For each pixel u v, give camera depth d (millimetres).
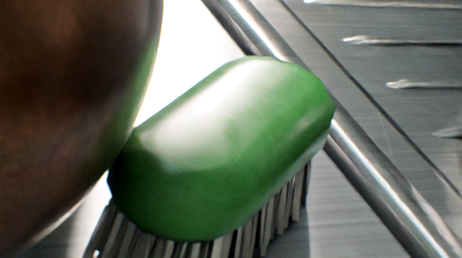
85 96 323
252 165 398
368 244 470
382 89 599
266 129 417
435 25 686
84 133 331
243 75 448
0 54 297
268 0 643
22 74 303
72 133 326
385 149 534
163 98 530
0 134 305
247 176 392
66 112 319
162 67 554
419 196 505
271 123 422
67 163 332
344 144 528
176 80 547
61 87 314
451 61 648
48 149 321
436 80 616
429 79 615
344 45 633
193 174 383
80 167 340
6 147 309
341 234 471
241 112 423
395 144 540
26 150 314
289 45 601
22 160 315
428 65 637
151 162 384
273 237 453
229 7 622
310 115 438
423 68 632
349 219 482
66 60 313
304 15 653
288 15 632
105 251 399
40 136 316
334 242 465
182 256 390
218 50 583
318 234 467
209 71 562
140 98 360
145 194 379
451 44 666
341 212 485
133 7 335
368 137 538
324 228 472
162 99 529
